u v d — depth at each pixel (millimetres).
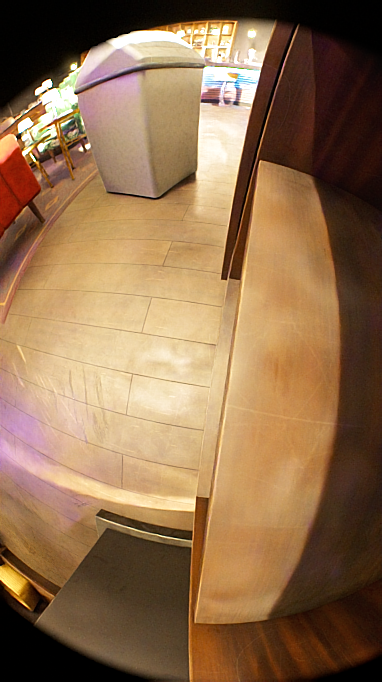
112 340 496
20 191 242
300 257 126
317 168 153
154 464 445
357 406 109
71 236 543
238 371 104
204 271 576
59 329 473
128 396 473
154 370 497
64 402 435
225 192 679
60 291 496
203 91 1139
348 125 77
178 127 364
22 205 302
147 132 299
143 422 465
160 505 419
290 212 138
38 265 498
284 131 112
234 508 87
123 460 433
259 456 96
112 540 284
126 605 95
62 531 310
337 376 111
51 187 588
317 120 85
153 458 449
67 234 543
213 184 686
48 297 484
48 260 509
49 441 396
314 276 124
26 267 484
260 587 71
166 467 448
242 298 113
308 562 81
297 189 150
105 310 509
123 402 468
